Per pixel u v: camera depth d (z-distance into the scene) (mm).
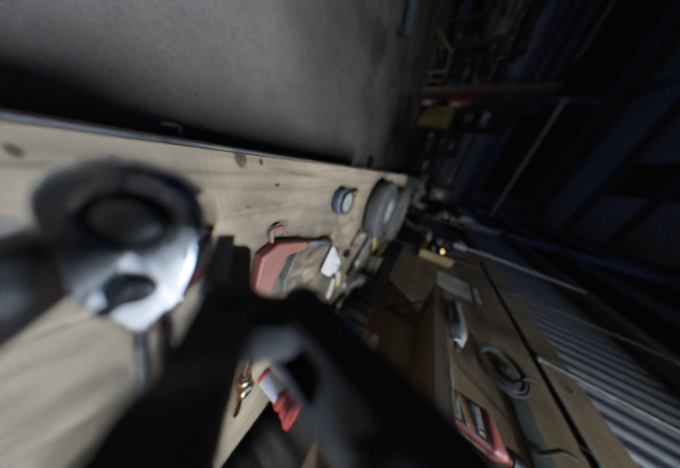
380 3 1387
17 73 380
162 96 571
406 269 1135
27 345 92
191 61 600
